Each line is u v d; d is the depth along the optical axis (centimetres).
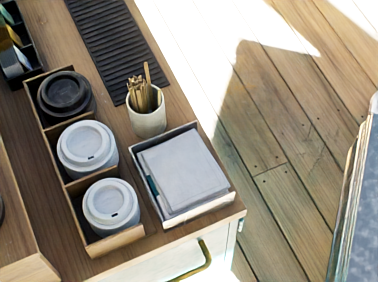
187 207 87.2
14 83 100.5
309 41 216.6
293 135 197.7
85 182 88.0
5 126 99.1
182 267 108.4
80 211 90.4
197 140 92.1
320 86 206.9
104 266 86.8
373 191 149.7
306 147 195.3
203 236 96.7
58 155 89.0
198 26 221.8
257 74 210.2
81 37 107.6
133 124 94.2
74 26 109.2
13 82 100.1
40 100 93.9
